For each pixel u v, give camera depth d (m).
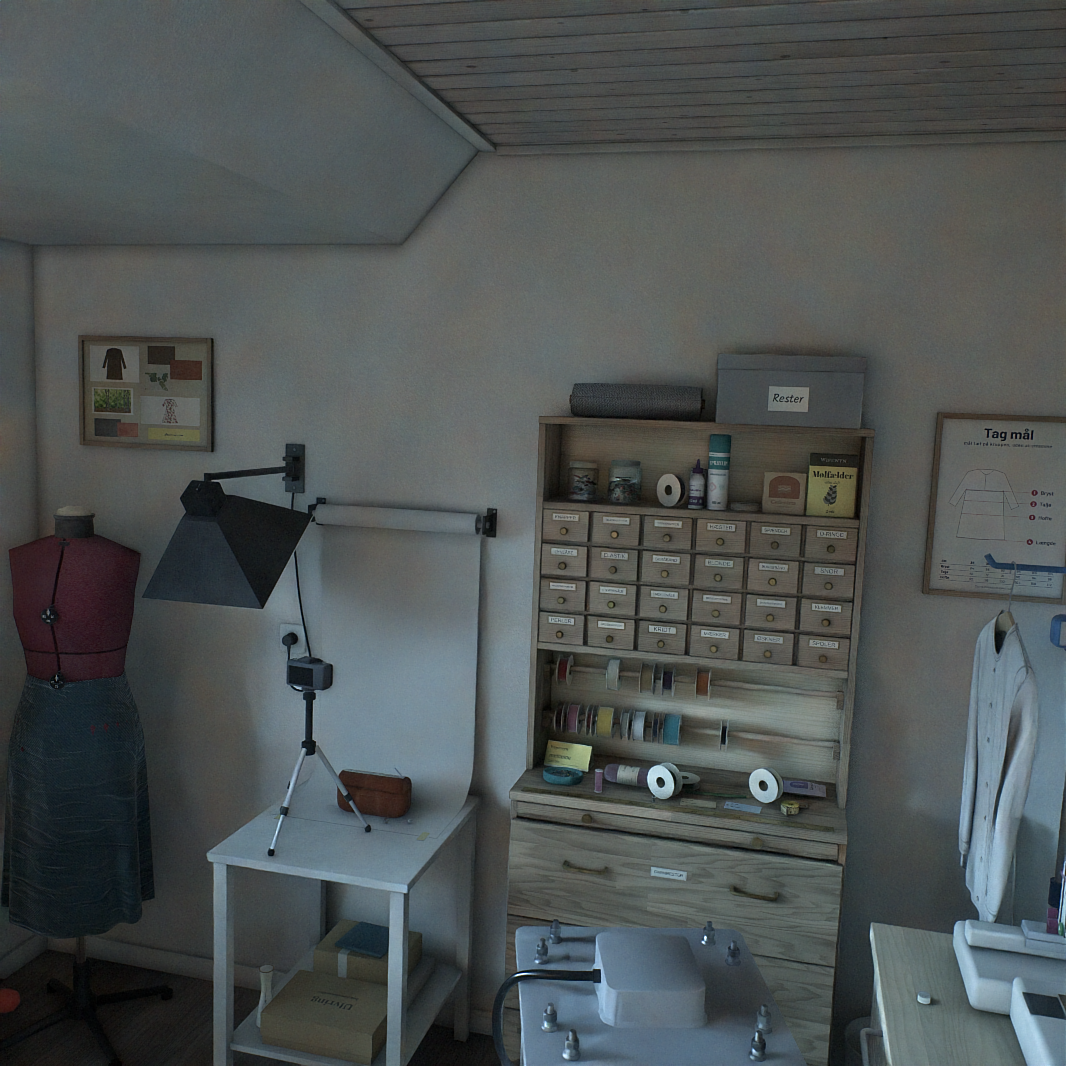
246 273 2.960
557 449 2.723
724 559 2.503
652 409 2.558
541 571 2.625
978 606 2.555
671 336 2.675
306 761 3.079
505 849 2.946
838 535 2.429
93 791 2.761
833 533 2.432
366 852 2.537
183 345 3.028
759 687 2.619
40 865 2.771
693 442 2.672
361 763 2.982
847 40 1.877
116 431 3.116
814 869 2.371
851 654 2.451
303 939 3.146
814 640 2.469
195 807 3.194
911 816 2.650
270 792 3.121
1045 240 2.432
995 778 2.012
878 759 2.656
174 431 3.065
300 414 2.964
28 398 3.152
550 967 1.810
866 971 2.722
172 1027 2.990
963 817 2.246
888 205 2.510
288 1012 2.574
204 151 1.878
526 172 2.725
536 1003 1.699
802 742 2.606
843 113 2.318
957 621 2.571
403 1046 2.457
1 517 3.077
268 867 2.463
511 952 2.586
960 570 2.551
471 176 2.763
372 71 2.089
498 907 2.971
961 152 2.457
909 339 2.530
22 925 2.828
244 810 3.151
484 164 2.751
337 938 2.879
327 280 2.899
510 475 2.824
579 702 2.824
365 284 2.872
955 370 2.511
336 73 2.001
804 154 2.546
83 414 3.132
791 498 2.490
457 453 2.856
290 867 2.447
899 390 2.548
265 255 2.939
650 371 2.698
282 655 3.061
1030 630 2.531
